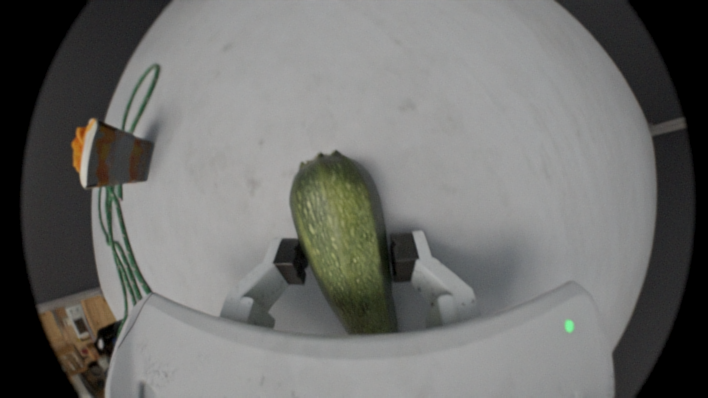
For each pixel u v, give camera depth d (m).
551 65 0.085
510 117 0.093
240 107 0.109
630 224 0.069
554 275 0.090
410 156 0.100
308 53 0.104
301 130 0.105
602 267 0.080
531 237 0.093
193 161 0.113
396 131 0.100
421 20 0.096
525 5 0.081
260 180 0.107
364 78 0.101
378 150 0.101
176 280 0.118
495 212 0.095
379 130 0.101
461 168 0.097
